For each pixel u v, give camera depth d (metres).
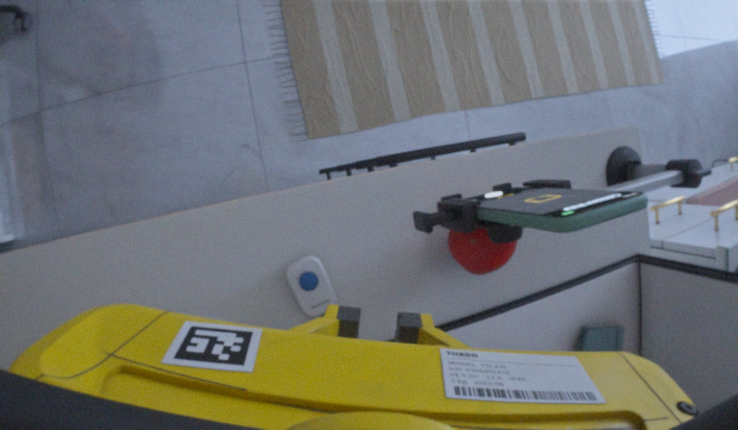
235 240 0.360
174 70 1.027
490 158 0.420
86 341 0.100
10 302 0.302
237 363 0.108
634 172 0.444
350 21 1.140
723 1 1.636
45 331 0.314
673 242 0.719
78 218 0.980
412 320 0.173
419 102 1.209
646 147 1.475
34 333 0.310
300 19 1.102
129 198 1.017
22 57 0.894
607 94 1.405
